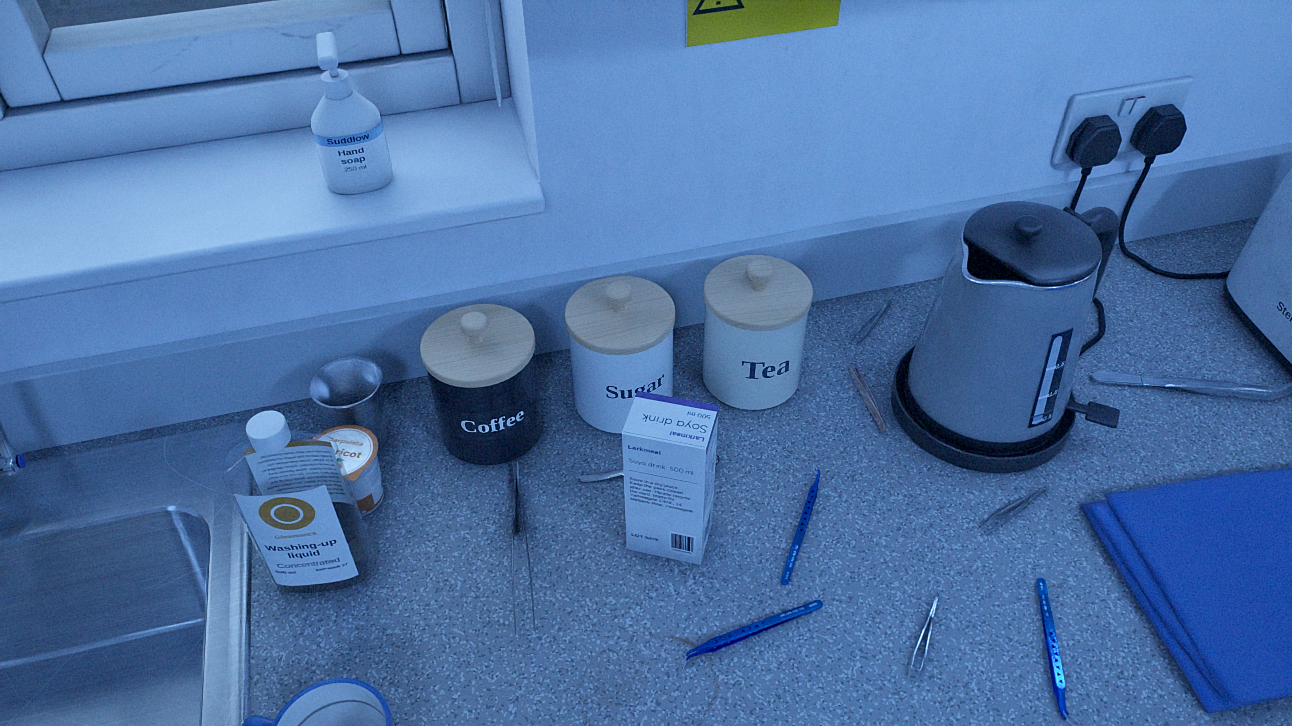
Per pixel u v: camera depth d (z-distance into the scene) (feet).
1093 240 2.938
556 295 3.518
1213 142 3.913
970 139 3.593
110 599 3.398
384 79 3.460
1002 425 3.155
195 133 3.422
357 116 3.056
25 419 3.305
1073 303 2.893
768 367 3.319
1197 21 3.490
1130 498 3.082
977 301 2.944
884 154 3.540
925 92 3.403
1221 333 3.697
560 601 2.948
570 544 3.089
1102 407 3.267
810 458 3.313
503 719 2.694
